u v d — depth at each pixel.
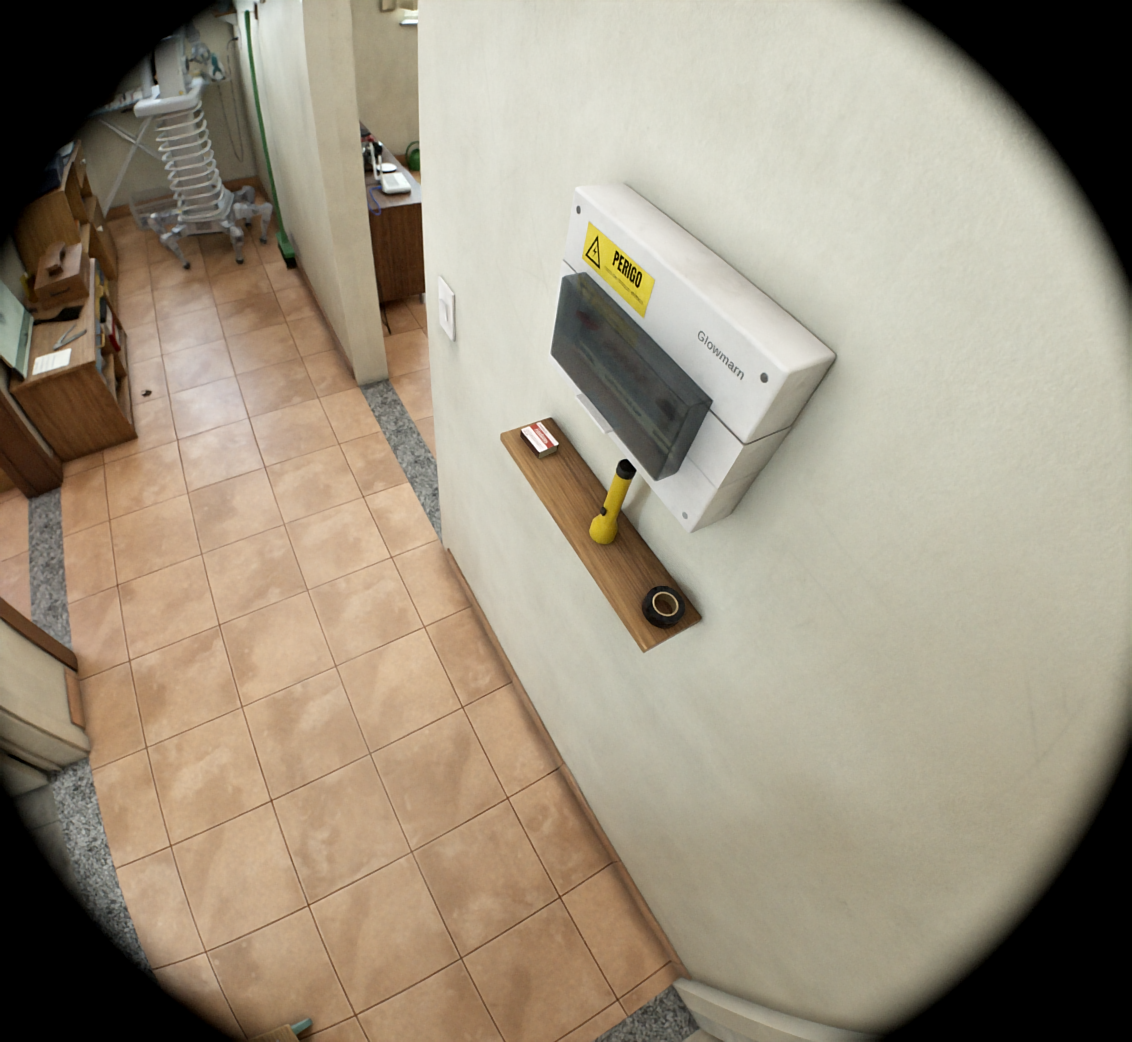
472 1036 1.243
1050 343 0.274
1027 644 0.343
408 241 2.620
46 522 1.900
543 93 0.587
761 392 0.408
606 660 1.042
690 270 0.443
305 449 2.284
